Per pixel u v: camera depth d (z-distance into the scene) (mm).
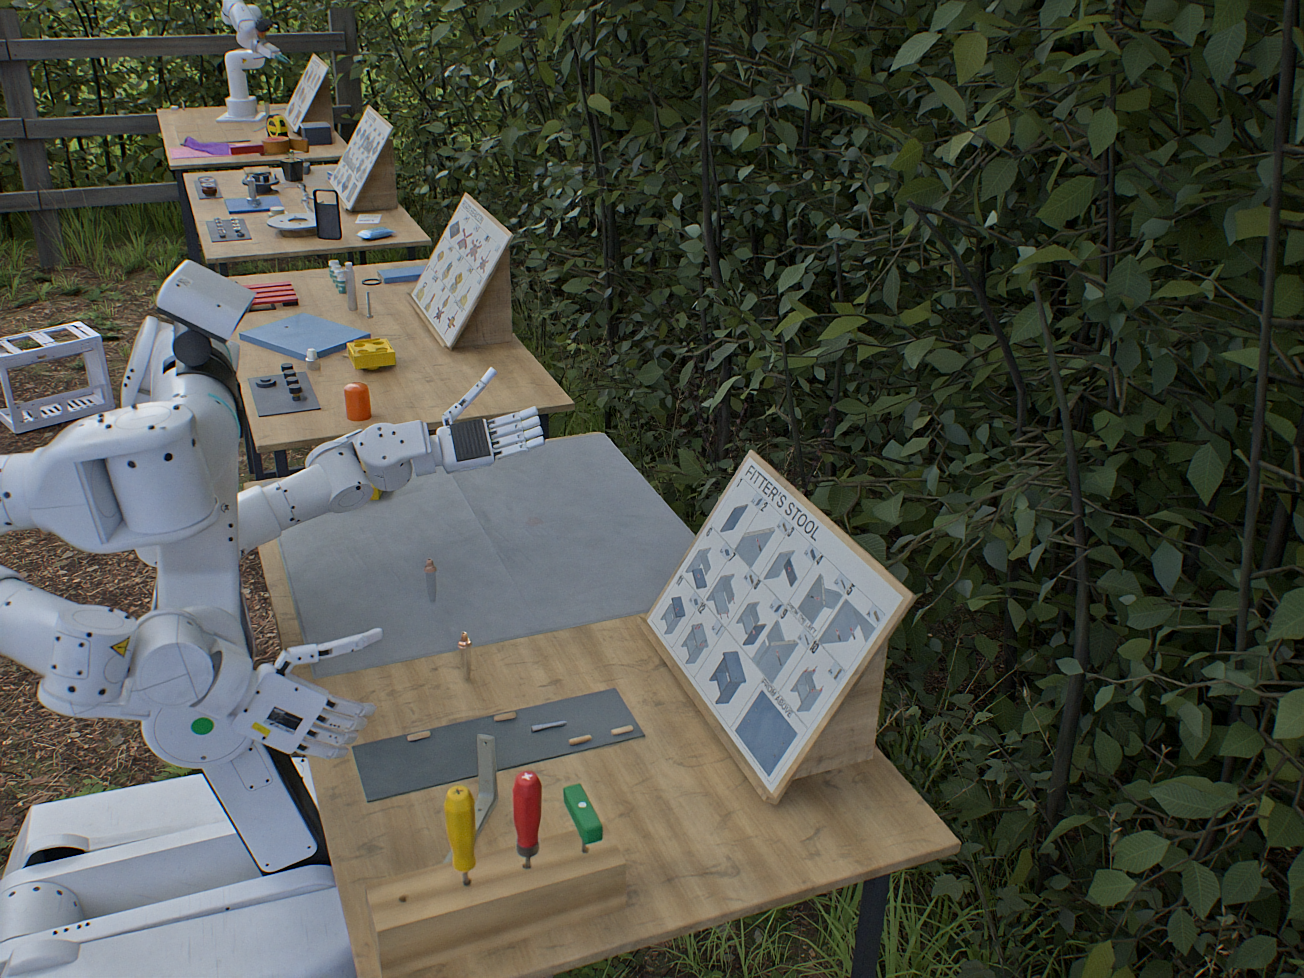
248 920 1835
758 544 1711
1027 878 2232
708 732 1656
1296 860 1440
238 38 5199
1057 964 2269
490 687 1738
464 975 1284
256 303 3192
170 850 1959
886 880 1581
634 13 3734
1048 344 1715
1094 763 2166
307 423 2550
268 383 2707
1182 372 2255
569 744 1623
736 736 1607
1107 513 1807
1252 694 1490
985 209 2725
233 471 1574
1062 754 2009
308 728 1375
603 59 3965
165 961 1763
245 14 5170
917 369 3403
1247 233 1429
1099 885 1483
